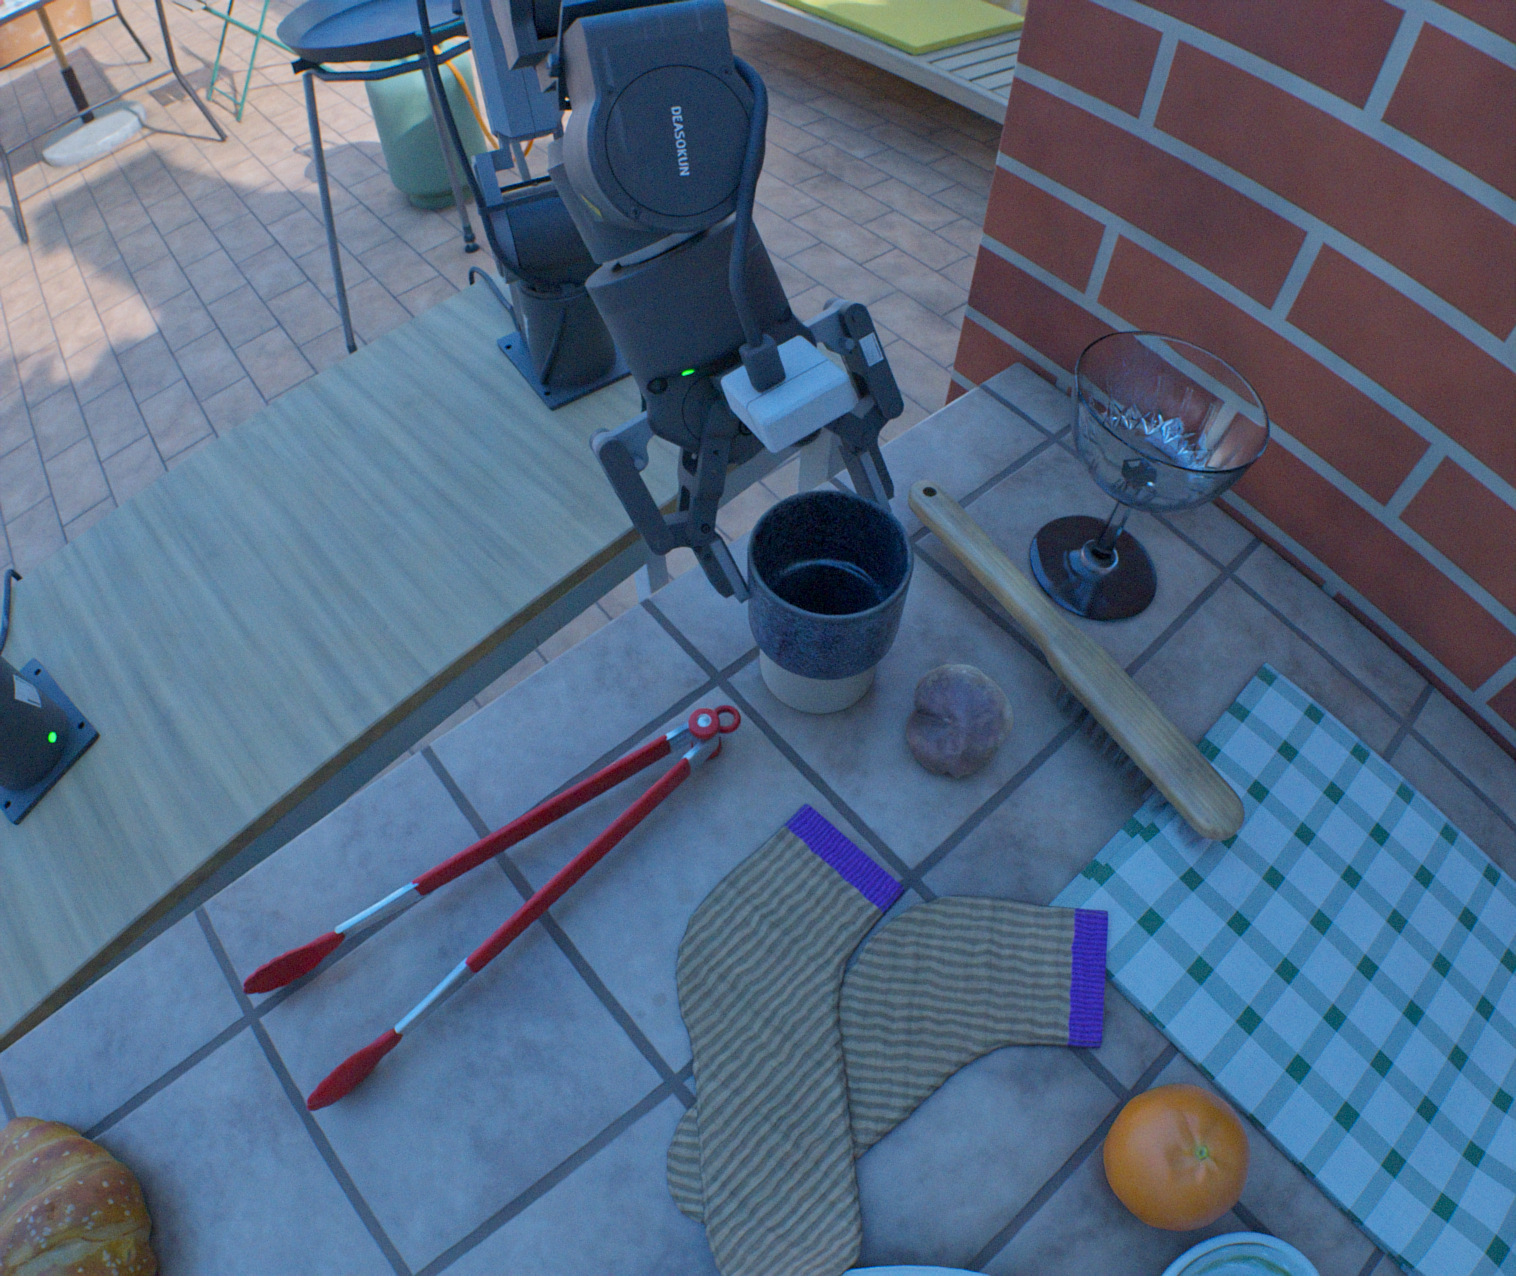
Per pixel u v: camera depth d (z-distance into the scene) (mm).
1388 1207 340
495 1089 378
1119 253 526
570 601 585
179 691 510
